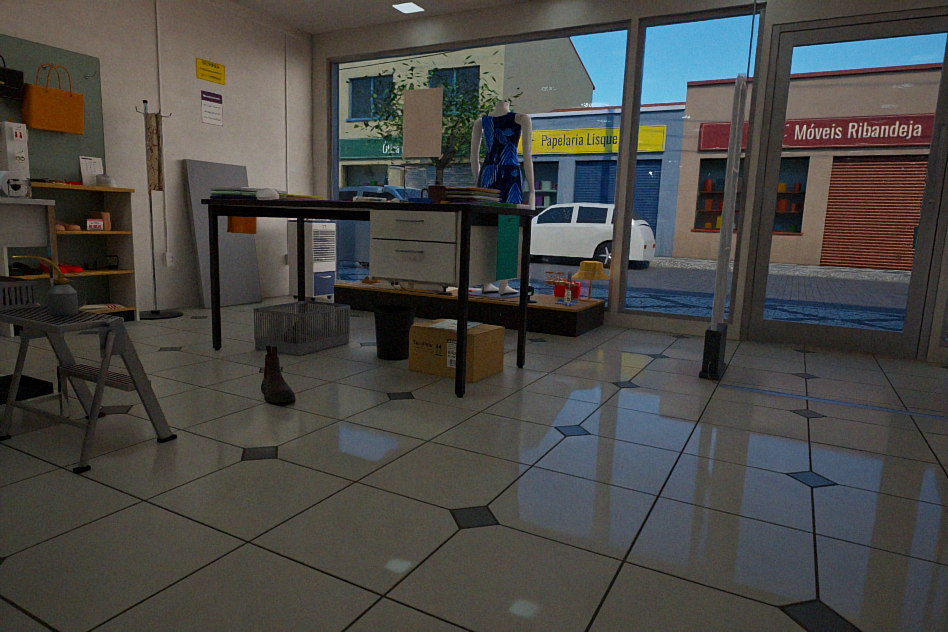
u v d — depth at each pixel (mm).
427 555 1400
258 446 2021
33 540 1404
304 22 5489
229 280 5067
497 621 1177
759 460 2055
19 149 3560
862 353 3991
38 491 1647
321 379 2884
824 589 1321
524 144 4463
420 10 5060
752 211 4184
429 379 2952
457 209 2522
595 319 4581
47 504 1576
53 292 1858
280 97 5574
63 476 1744
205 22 4817
